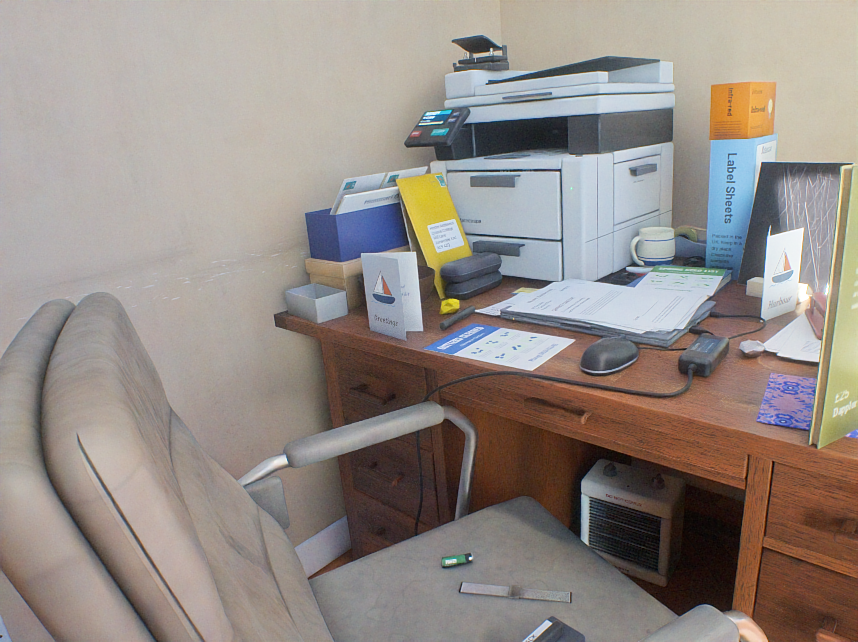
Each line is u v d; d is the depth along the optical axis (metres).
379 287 1.105
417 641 0.816
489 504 1.375
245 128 1.313
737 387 0.805
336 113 1.483
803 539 0.770
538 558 0.953
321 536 1.637
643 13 1.591
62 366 0.460
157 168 1.187
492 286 1.361
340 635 0.831
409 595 0.898
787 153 1.460
